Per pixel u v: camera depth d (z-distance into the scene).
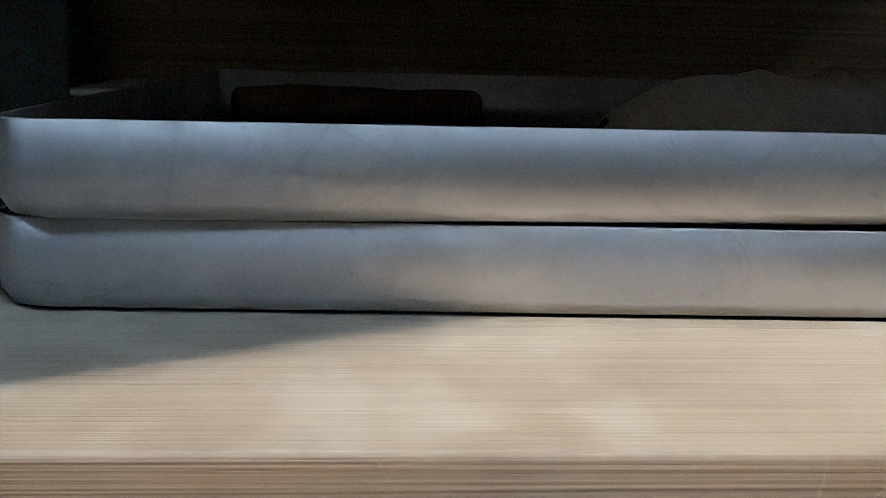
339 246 0.240
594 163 0.234
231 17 0.646
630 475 0.169
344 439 0.171
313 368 0.207
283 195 0.230
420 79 0.558
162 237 0.237
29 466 0.163
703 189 0.238
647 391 0.198
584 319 0.249
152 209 0.230
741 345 0.230
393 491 0.168
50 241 0.237
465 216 0.237
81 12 0.624
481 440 0.172
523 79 0.563
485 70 0.665
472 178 0.233
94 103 0.307
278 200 0.231
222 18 0.646
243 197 0.230
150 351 0.215
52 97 0.610
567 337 0.233
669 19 0.663
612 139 0.233
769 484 0.172
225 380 0.198
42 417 0.177
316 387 0.196
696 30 0.666
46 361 0.207
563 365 0.213
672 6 0.661
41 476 0.163
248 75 0.550
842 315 0.251
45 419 0.176
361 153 0.229
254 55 0.654
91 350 0.215
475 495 0.169
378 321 0.242
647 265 0.244
